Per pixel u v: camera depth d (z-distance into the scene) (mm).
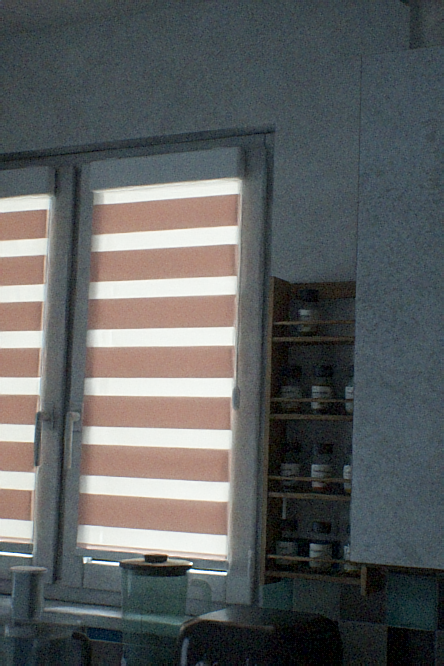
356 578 2172
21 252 2747
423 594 2186
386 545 1877
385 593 2221
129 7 2622
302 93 2433
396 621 2204
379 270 1937
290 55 2457
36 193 2728
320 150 2398
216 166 2507
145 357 2553
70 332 2706
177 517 2470
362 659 2227
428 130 1925
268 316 2311
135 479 2529
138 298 2579
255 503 2421
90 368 2617
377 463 1900
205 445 2458
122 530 2529
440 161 1909
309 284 2362
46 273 2719
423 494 1858
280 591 2322
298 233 2400
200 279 2510
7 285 2755
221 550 2412
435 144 1917
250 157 2511
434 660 2163
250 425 2437
